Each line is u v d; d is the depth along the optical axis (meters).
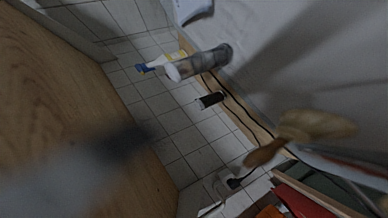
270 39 0.122
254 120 0.286
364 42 0.075
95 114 0.244
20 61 0.174
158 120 0.421
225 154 0.402
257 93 0.193
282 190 0.322
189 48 0.345
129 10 0.426
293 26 0.100
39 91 0.168
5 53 0.162
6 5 0.227
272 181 0.385
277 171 0.376
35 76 0.179
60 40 0.323
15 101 0.134
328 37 0.087
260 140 0.339
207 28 0.195
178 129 0.417
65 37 0.337
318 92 0.116
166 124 0.419
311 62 0.105
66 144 0.152
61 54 0.281
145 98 0.447
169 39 0.570
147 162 0.297
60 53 0.280
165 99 0.453
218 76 0.305
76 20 0.388
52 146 0.137
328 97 0.111
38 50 0.222
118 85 0.455
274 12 0.104
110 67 0.481
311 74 0.111
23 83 0.156
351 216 0.199
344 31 0.079
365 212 0.211
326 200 0.238
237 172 0.385
